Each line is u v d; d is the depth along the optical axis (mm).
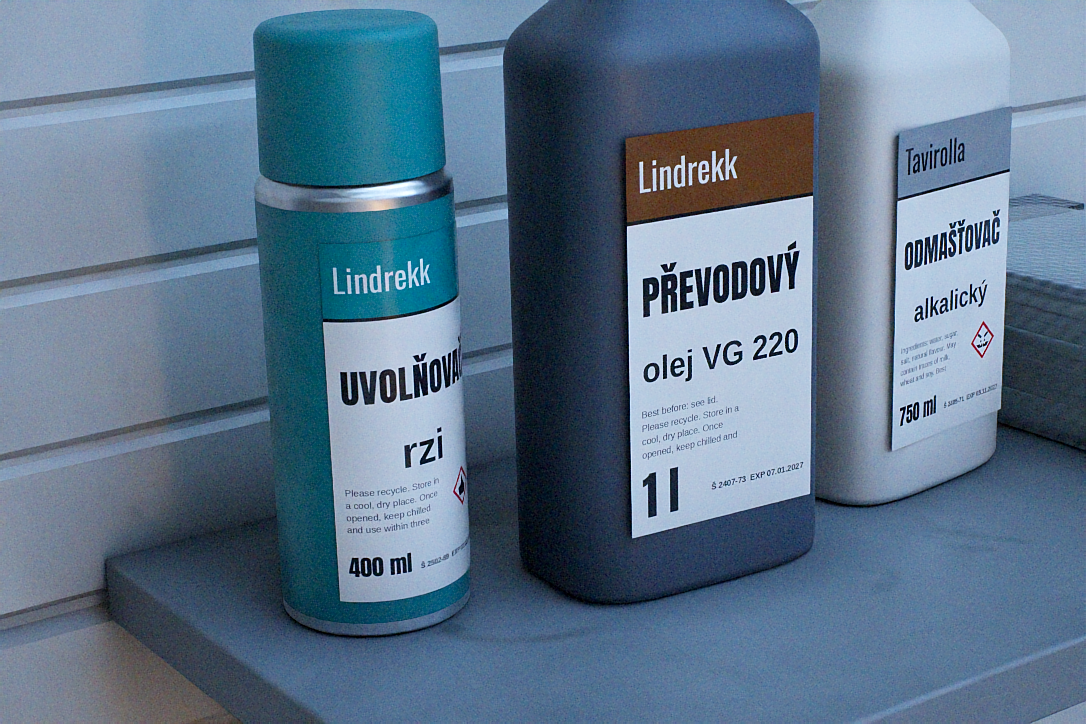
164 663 795
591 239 670
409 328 662
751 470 717
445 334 675
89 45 722
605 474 693
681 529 708
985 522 774
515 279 709
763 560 731
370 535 677
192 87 750
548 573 724
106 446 763
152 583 741
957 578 724
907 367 779
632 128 661
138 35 731
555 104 665
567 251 676
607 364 682
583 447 693
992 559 740
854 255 762
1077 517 776
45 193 725
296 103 642
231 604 721
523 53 678
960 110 771
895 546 754
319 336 660
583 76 655
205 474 786
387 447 670
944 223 777
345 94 638
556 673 660
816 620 693
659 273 677
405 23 646
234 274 774
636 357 681
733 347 700
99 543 767
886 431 783
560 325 687
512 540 771
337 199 646
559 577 717
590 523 700
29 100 714
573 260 675
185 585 739
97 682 780
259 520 799
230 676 687
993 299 809
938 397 797
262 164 663
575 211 670
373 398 664
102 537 768
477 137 822
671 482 701
